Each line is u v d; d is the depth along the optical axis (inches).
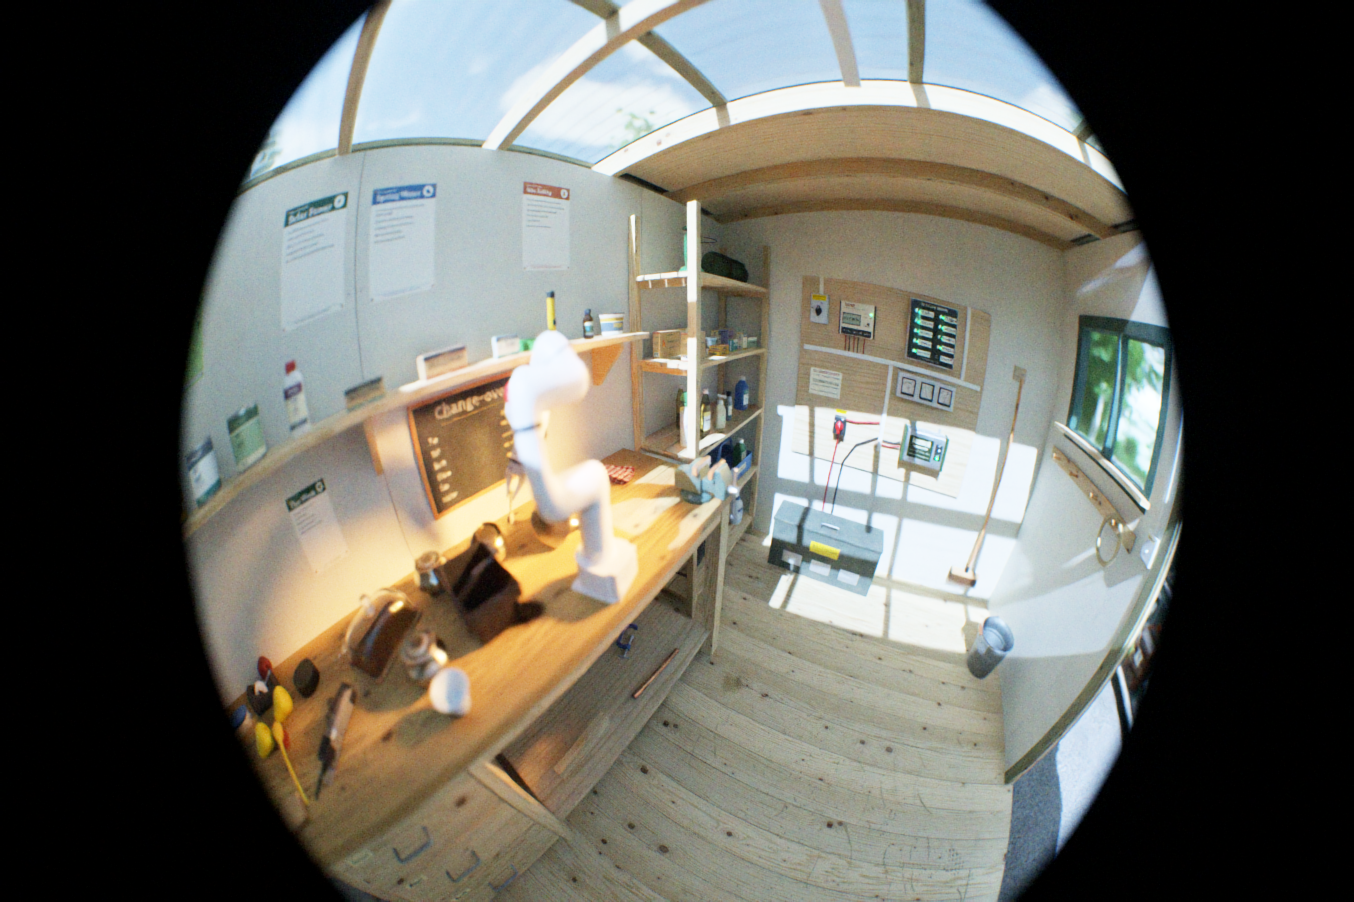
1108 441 16.08
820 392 74.73
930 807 24.19
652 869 25.63
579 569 28.42
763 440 88.92
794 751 41.71
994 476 52.25
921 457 61.07
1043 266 28.49
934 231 45.24
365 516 22.59
